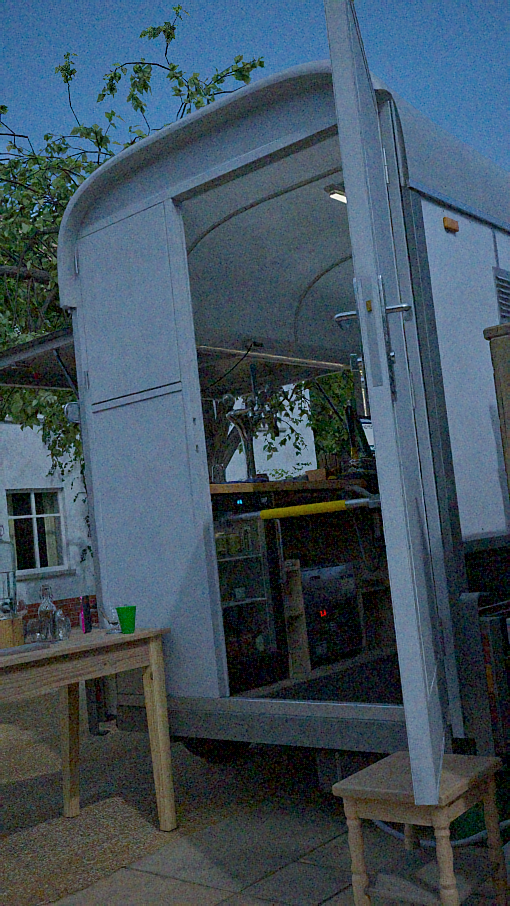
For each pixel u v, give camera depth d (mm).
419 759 1956
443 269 3152
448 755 2652
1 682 3124
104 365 3992
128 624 3613
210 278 4849
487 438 3237
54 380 5448
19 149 8862
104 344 3992
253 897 2853
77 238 4115
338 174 4143
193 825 3644
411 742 1962
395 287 2839
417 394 3004
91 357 4048
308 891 2855
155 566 3803
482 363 3287
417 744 1959
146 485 3838
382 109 3090
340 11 2094
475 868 2491
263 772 4365
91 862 3344
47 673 3271
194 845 3400
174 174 3733
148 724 3657
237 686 3911
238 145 3512
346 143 2072
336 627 4542
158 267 3776
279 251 4963
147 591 3834
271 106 3408
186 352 3687
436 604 3061
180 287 3711
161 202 3776
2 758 5279
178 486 3717
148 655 3645
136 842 3519
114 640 3478
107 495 3995
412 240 3016
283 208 4484
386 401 2017
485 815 2548
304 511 3445
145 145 3727
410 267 3037
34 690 3220
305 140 3320
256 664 4007
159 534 3788
